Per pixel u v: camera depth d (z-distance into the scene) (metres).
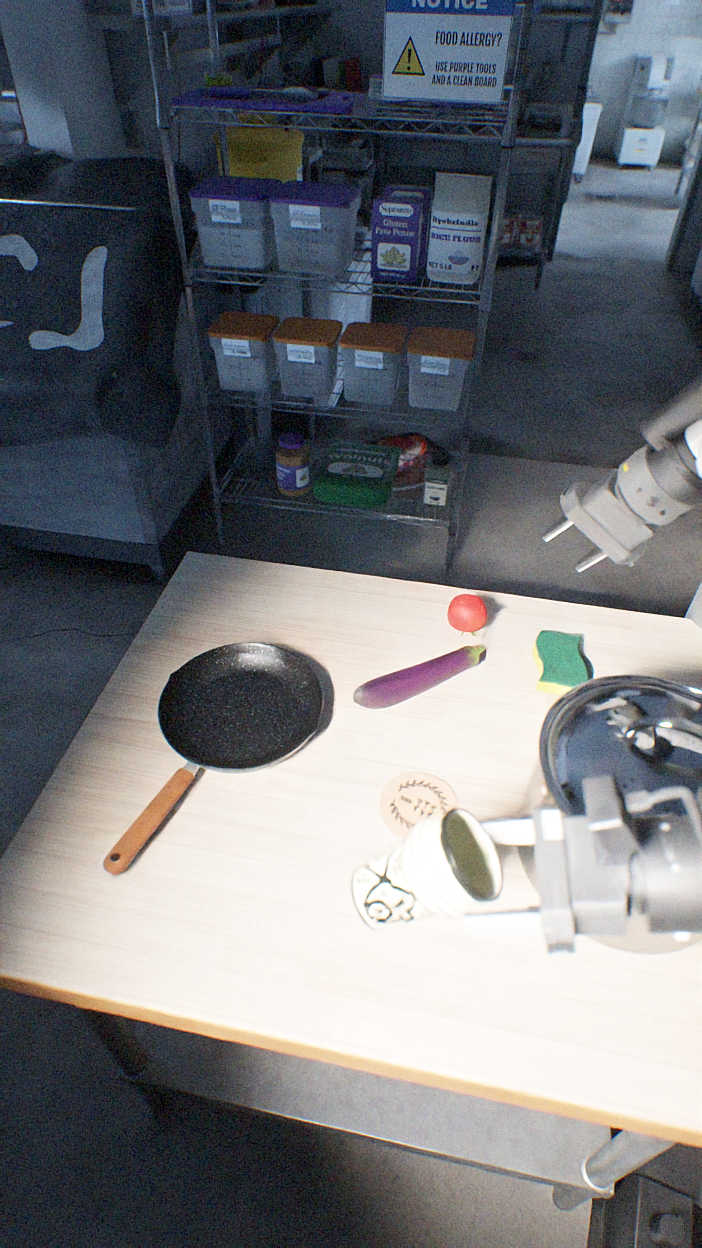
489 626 1.121
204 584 1.184
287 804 0.873
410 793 0.882
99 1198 1.235
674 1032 0.691
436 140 4.413
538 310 4.610
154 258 1.932
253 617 1.126
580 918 0.528
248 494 2.914
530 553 2.651
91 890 0.787
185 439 2.372
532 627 1.121
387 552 2.638
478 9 1.488
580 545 2.694
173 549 2.626
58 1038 1.418
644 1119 0.639
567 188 4.612
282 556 2.608
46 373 1.864
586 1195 1.083
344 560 2.597
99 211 1.970
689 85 8.080
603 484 0.813
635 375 3.874
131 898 0.781
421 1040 0.682
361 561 2.594
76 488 2.181
